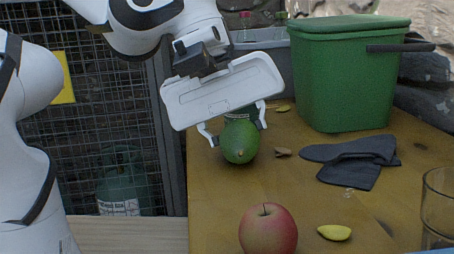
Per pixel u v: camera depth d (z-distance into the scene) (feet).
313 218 1.527
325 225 1.428
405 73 2.682
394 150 1.985
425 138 2.214
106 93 6.050
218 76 2.008
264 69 1.990
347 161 1.972
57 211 1.926
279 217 1.217
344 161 1.974
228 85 2.041
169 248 2.316
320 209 1.585
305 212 1.571
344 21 2.288
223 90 2.039
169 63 5.906
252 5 5.878
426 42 2.268
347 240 1.381
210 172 1.984
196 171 2.006
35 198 1.796
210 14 1.984
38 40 5.666
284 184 1.808
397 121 2.513
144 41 1.998
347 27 2.101
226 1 5.811
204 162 2.107
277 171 1.942
